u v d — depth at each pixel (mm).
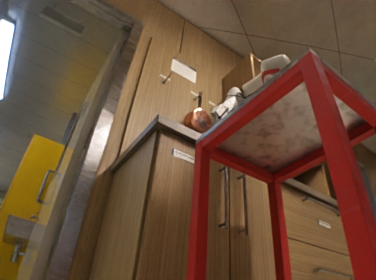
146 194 857
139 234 778
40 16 2131
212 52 2430
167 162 943
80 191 1158
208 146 864
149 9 2179
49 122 3576
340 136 456
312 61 586
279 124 815
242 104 765
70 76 2917
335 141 459
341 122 494
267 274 959
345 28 2396
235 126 781
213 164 1072
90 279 985
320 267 1156
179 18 2389
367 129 765
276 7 2303
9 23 2365
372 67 2709
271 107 761
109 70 1752
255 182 1171
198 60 2228
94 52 2655
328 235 1313
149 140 1035
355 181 405
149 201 833
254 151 932
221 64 2418
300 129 827
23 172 2570
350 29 2399
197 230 712
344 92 653
